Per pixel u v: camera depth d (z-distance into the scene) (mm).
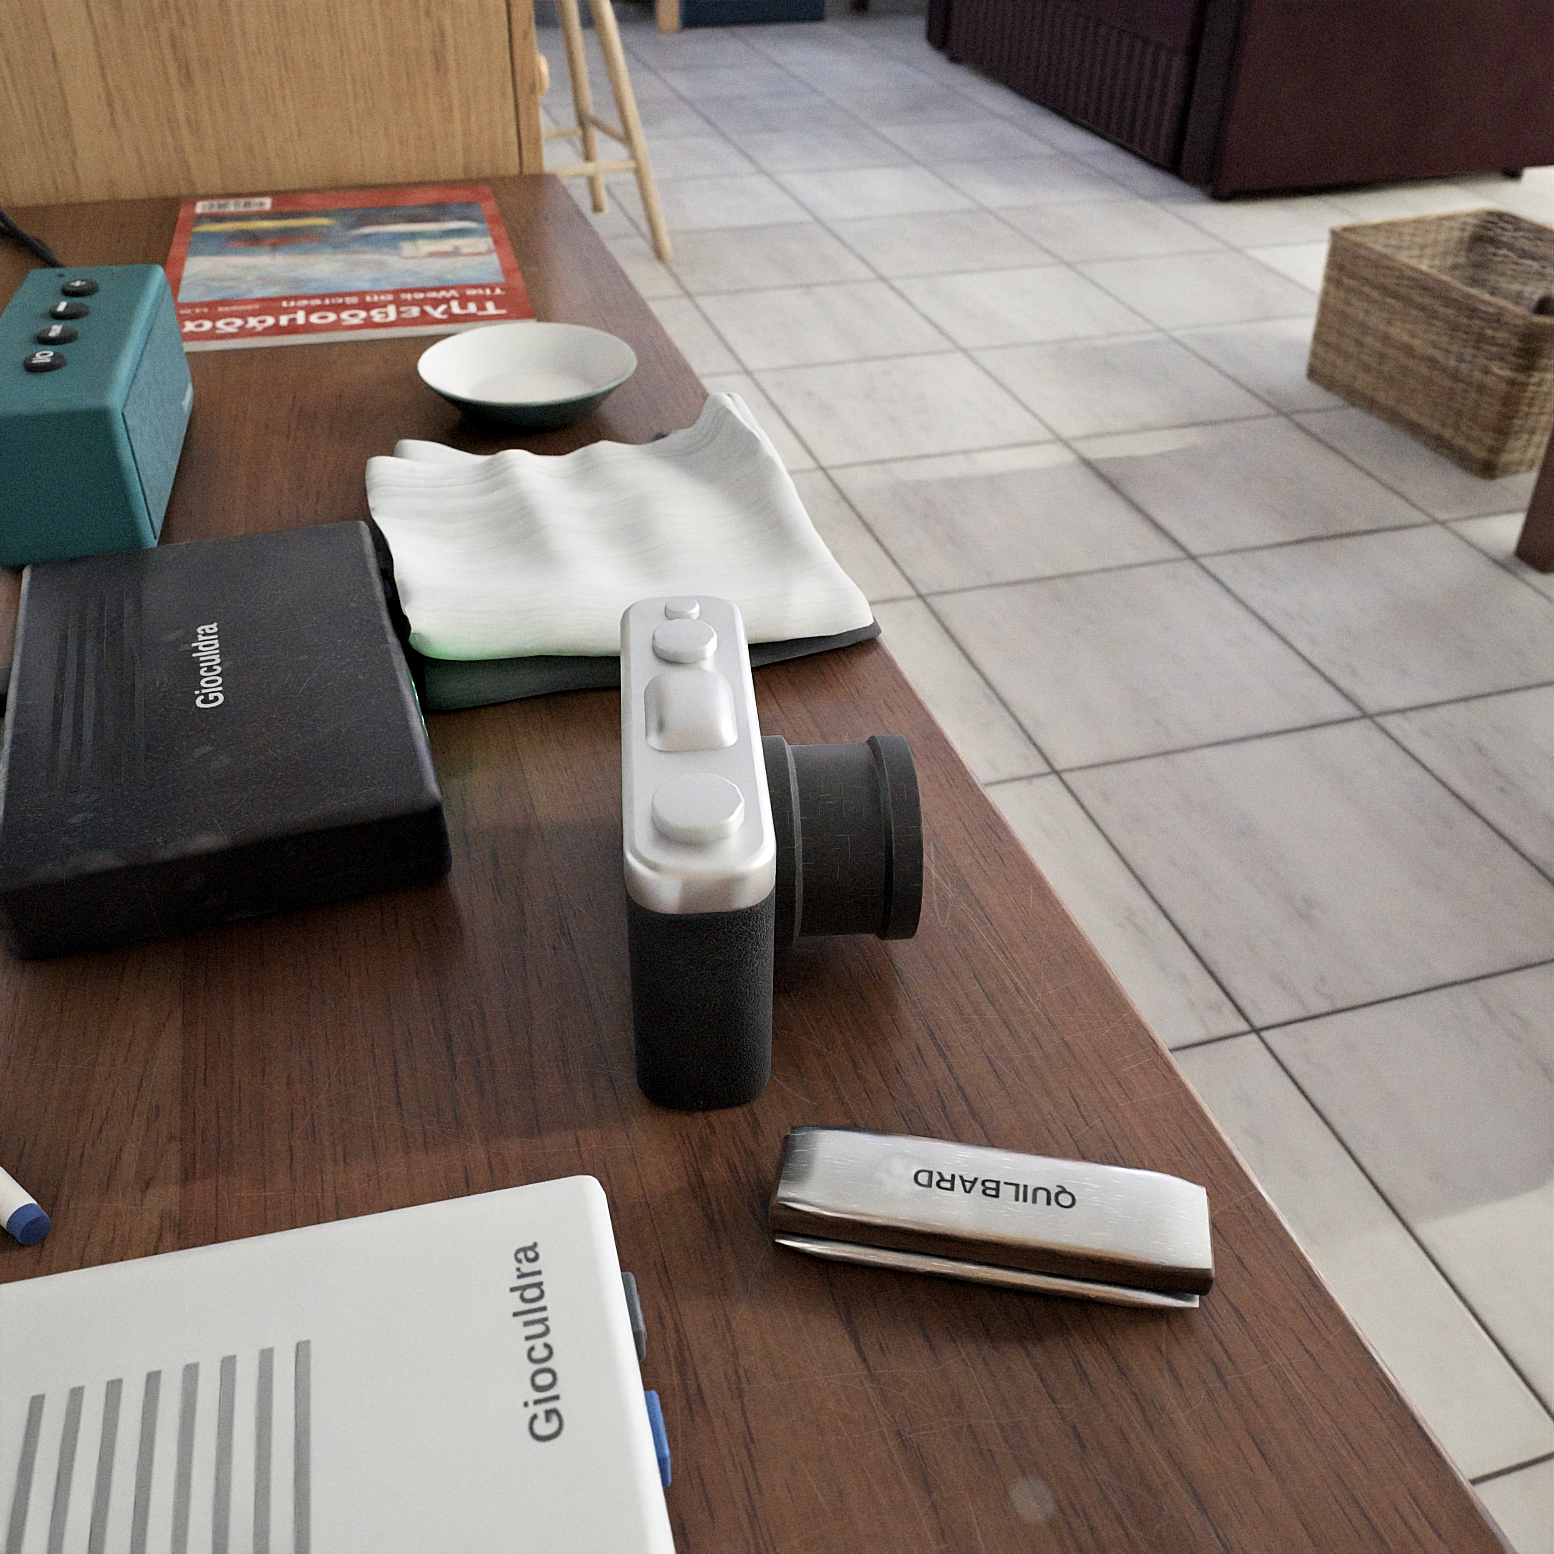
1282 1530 297
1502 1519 824
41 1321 293
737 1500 300
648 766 365
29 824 415
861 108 3527
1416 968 1179
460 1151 370
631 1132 376
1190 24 2822
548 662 529
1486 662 1554
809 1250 344
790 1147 349
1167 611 1629
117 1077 388
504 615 515
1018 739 1427
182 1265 303
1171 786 1370
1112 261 2619
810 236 2707
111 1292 298
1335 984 1163
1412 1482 306
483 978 419
